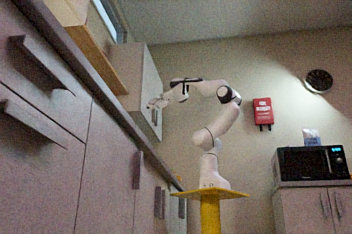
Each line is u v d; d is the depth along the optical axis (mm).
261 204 2651
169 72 3387
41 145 621
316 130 2628
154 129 2745
